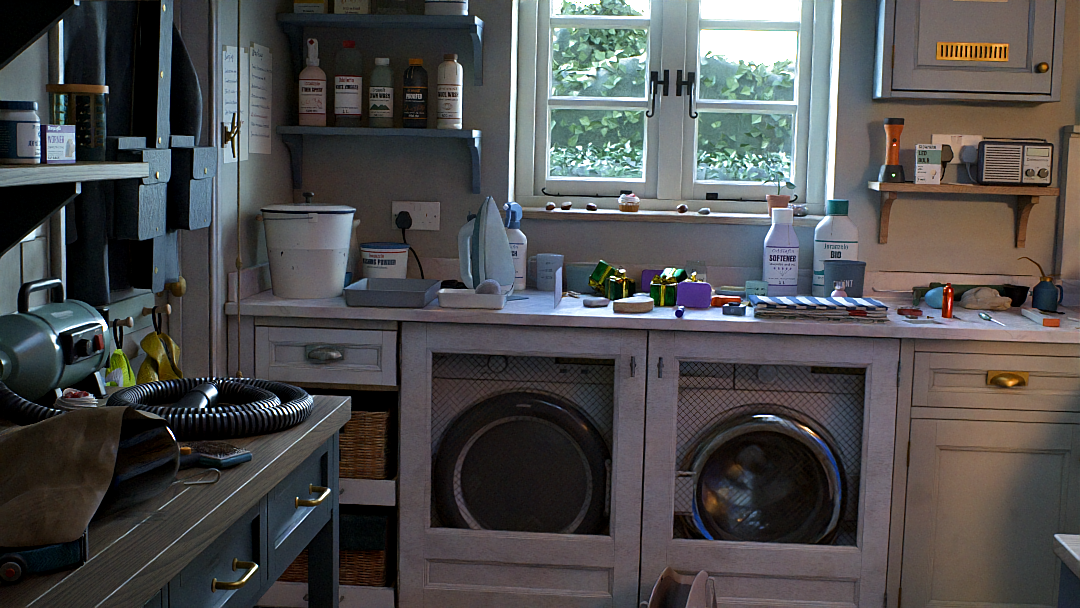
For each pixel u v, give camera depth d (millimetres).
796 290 3882
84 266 2676
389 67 3906
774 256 3854
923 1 3726
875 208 3949
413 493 3491
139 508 1611
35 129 1960
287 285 3586
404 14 3795
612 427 3436
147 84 2891
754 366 3479
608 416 3541
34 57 2350
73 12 2598
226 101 3420
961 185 3727
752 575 3443
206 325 3341
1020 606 3394
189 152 2936
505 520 3487
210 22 3260
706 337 3381
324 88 3917
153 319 3117
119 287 2878
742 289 3876
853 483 3400
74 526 1383
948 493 3383
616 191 4202
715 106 4152
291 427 2086
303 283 3577
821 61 4081
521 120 4177
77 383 2271
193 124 3103
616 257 4029
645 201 4173
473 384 3562
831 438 3496
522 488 3474
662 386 3405
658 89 4156
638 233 4016
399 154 4050
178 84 3096
